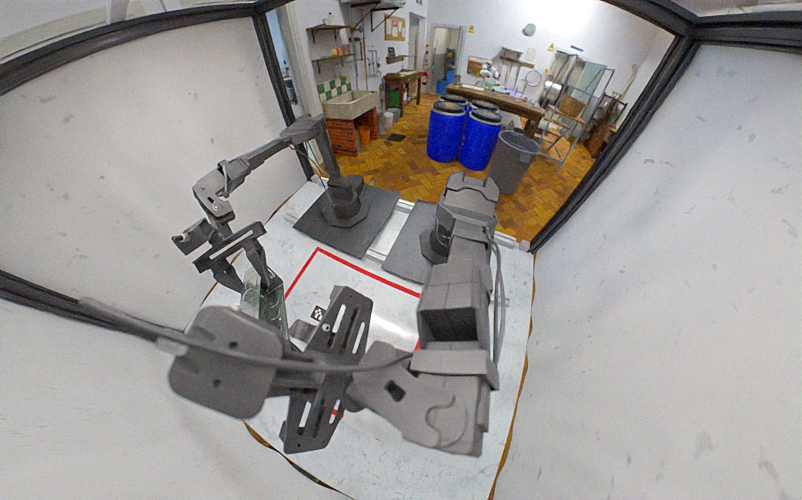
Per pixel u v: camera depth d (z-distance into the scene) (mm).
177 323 437
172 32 196
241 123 537
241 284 277
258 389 57
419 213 817
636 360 172
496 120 1942
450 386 76
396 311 610
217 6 234
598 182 401
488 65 3206
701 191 126
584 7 1903
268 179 773
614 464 105
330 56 1700
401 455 335
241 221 688
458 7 3032
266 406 378
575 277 429
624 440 117
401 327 577
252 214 734
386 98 3490
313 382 81
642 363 159
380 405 73
